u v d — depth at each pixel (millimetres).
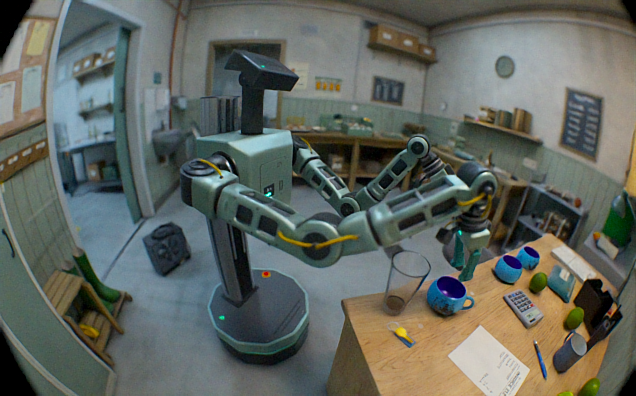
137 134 1571
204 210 439
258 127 617
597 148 821
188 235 1782
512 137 1878
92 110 2027
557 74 1092
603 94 604
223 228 771
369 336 410
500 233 1796
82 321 570
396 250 1905
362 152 3624
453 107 2793
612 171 673
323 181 772
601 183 815
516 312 410
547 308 394
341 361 541
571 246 1051
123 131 1468
